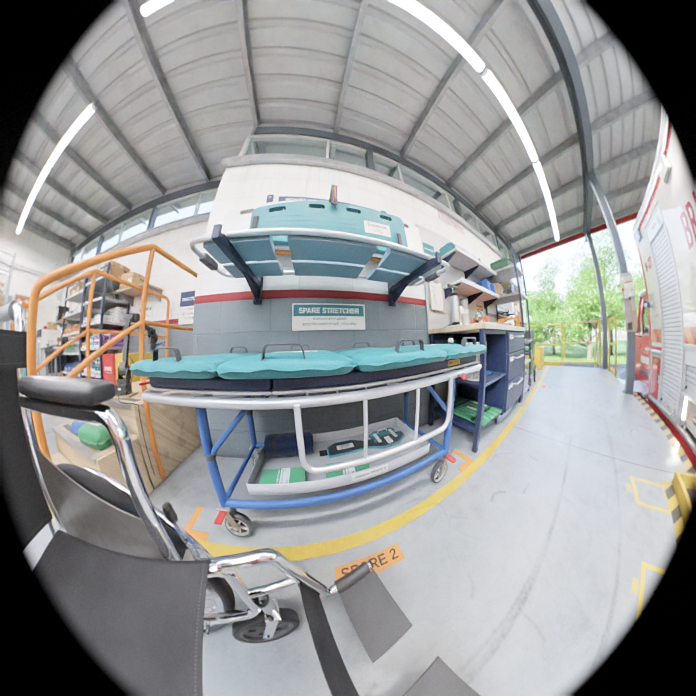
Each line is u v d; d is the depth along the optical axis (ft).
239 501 1.248
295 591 0.708
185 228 3.933
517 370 3.398
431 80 1.708
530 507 0.837
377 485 1.766
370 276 3.300
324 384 1.557
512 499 1.147
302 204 2.761
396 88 2.259
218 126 2.418
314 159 3.372
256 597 0.336
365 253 2.377
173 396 0.955
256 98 2.089
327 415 3.519
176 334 3.955
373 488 1.740
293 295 3.363
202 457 2.388
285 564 0.465
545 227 4.943
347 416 3.662
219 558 0.309
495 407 3.321
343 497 1.613
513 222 6.588
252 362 1.202
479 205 6.459
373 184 4.121
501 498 1.280
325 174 3.635
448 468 2.408
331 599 0.676
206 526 1.052
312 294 3.492
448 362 2.104
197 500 1.364
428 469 2.550
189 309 4.132
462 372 2.044
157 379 0.949
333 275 3.186
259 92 1.939
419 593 0.629
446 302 4.728
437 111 2.702
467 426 2.914
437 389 4.583
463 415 3.346
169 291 3.803
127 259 2.637
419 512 1.670
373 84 2.226
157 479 1.155
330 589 0.603
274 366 1.233
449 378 1.908
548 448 1.475
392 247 2.260
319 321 3.501
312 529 1.539
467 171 4.503
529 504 0.886
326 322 3.547
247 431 2.933
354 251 2.314
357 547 1.292
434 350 1.791
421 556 1.028
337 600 0.669
